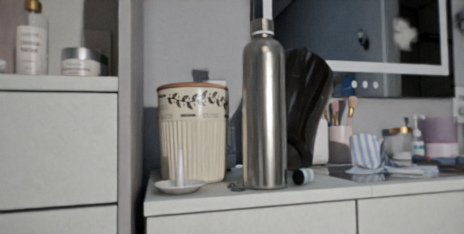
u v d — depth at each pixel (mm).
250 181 558
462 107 1262
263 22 578
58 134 448
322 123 945
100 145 462
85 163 456
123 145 471
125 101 474
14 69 663
